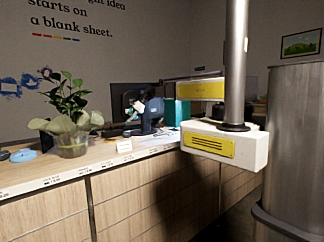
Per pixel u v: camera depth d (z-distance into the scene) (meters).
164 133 1.365
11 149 1.100
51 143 1.097
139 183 1.021
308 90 0.403
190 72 6.181
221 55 5.222
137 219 1.040
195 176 1.336
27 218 0.701
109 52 4.347
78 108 0.930
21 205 0.684
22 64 3.348
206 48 5.589
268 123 0.490
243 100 0.466
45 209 0.736
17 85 3.335
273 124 0.471
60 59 3.722
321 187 0.413
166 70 5.511
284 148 0.454
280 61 4.095
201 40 5.694
